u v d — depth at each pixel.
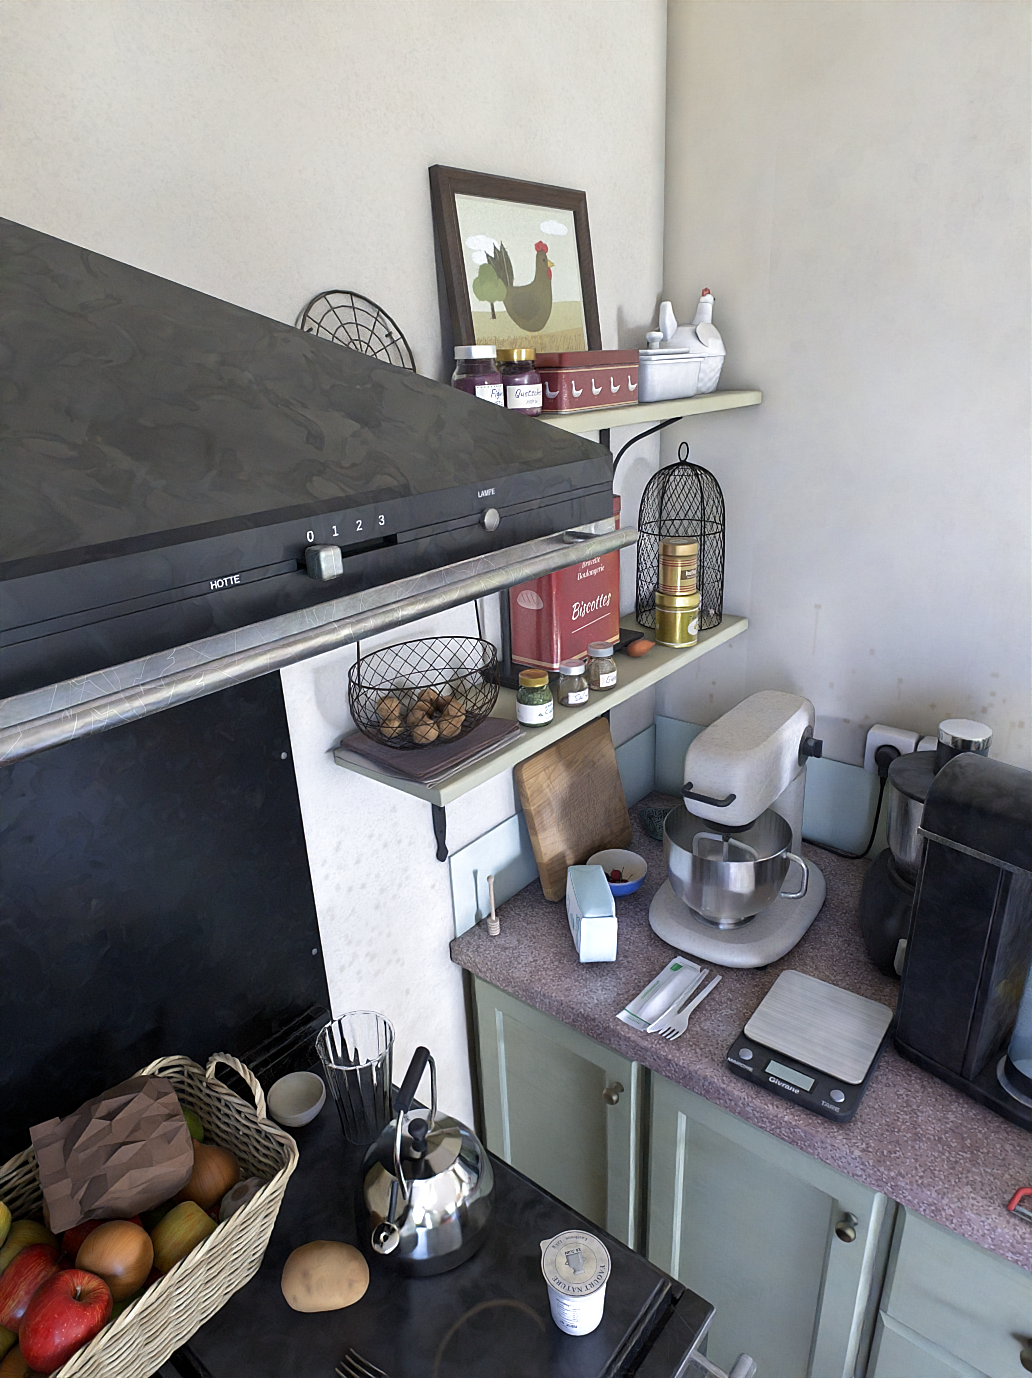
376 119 0.988
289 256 0.939
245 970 1.089
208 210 0.858
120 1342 0.703
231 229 0.881
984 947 1.014
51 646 0.342
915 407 1.316
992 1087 1.067
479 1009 1.459
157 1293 0.709
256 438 0.436
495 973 1.364
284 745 1.065
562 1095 1.396
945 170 1.196
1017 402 1.228
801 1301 1.191
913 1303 1.055
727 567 1.603
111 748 0.890
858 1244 1.083
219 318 0.479
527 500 0.555
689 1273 1.330
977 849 0.985
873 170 1.252
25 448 0.361
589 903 1.340
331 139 0.948
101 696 0.326
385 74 0.984
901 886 1.294
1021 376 1.215
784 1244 1.177
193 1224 0.788
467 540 0.519
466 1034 1.517
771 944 1.331
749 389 1.472
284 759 1.069
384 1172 0.860
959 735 1.204
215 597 0.394
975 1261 0.978
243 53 0.851
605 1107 1.334
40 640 0.338
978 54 1.131
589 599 1.336
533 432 0.577
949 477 1.316
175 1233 0.779
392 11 0.974
